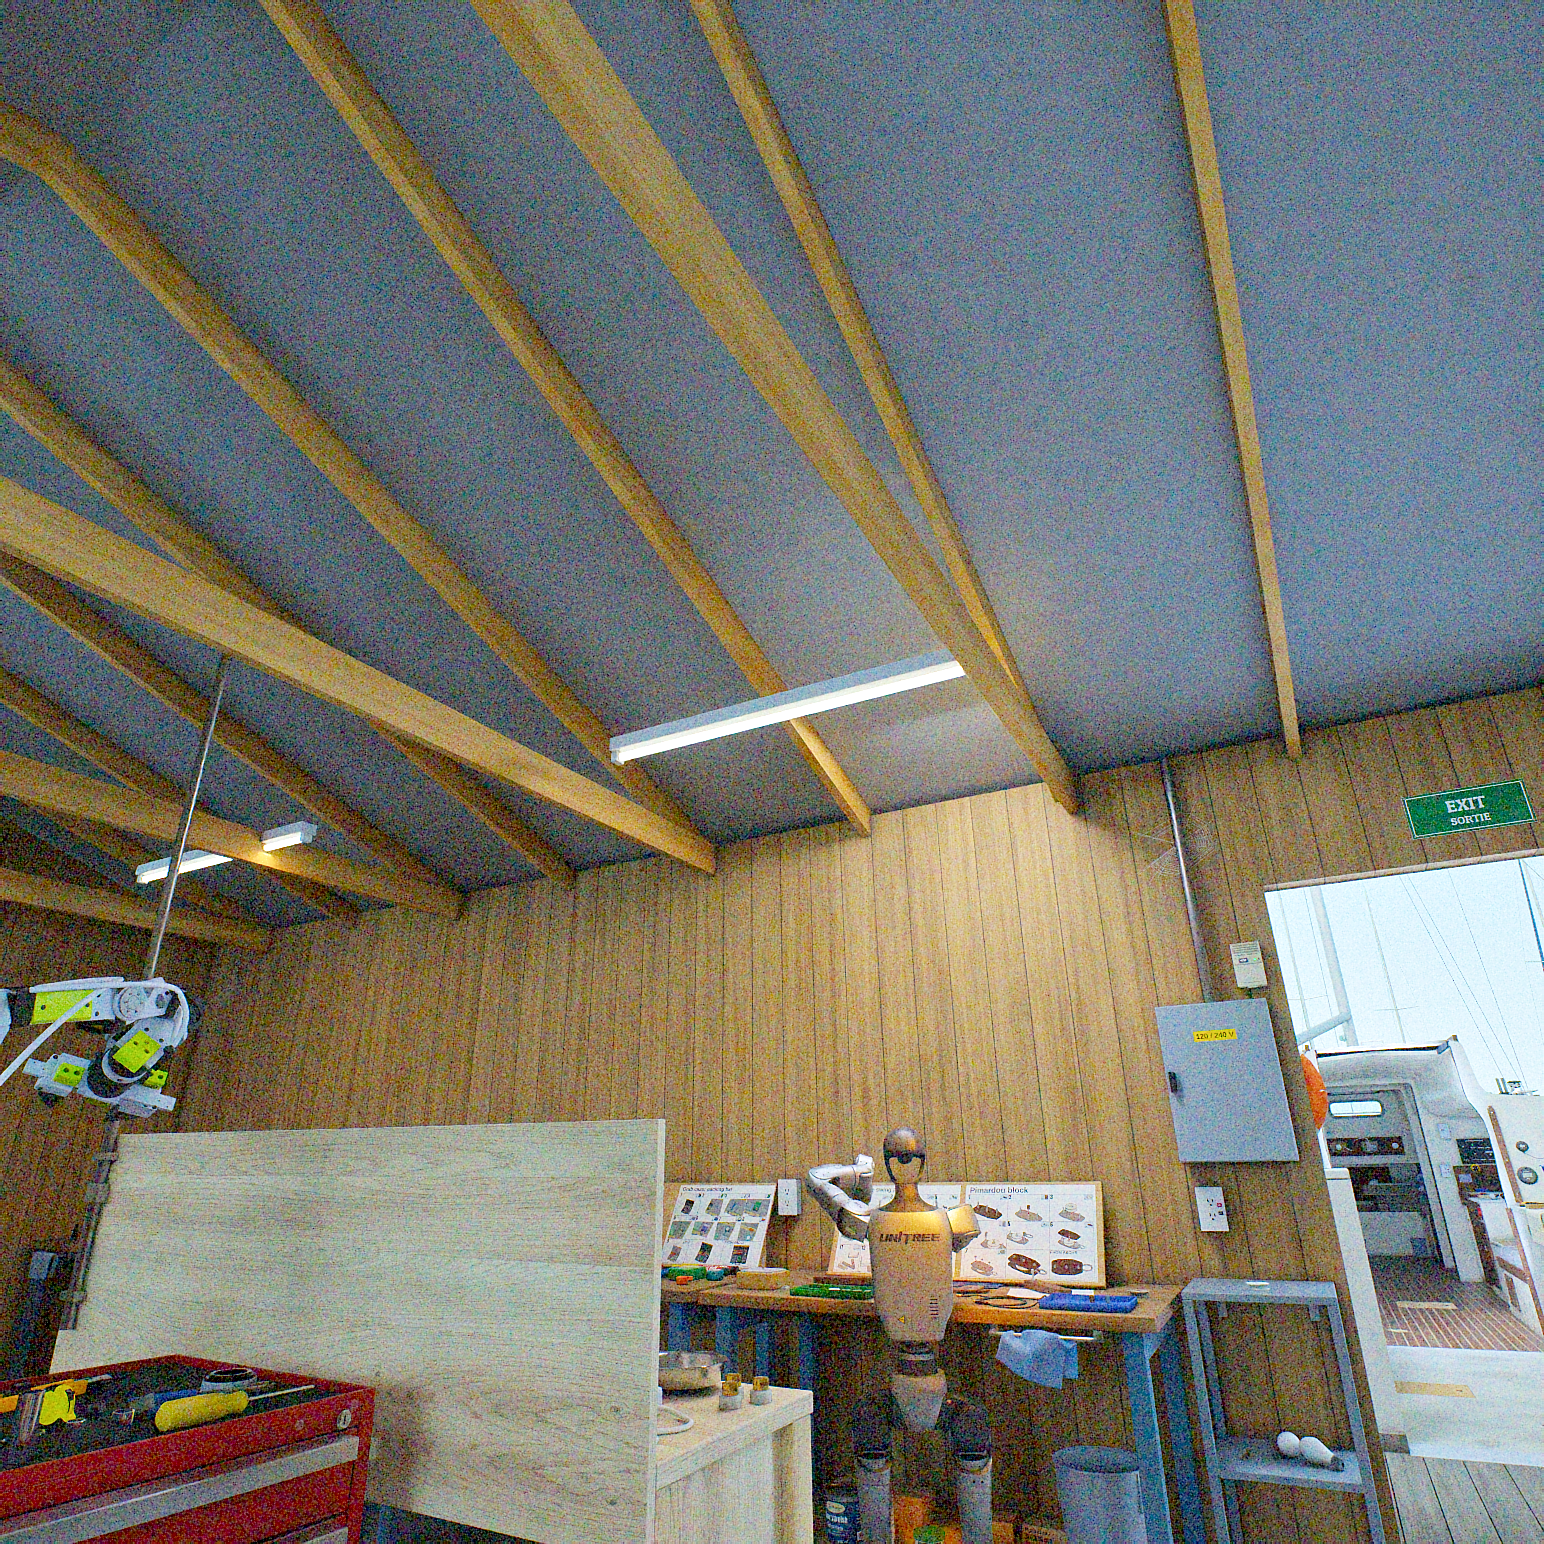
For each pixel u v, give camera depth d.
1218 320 2.055
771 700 2.773
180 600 2.140
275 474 2.850
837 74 1.854
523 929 4.493
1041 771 3.000
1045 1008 3.181
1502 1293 7.739
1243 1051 2.742
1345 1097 12.120
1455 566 2.537
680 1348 2.752
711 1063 3.742
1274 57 1.732
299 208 2.205
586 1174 1.277
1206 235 1.889
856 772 3.613
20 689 3.881
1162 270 2.058
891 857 3.662
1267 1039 2.722
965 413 2.392
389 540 2.850
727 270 1.385
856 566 2.829
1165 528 2.575
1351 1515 2.362
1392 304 2.042
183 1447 0.980
